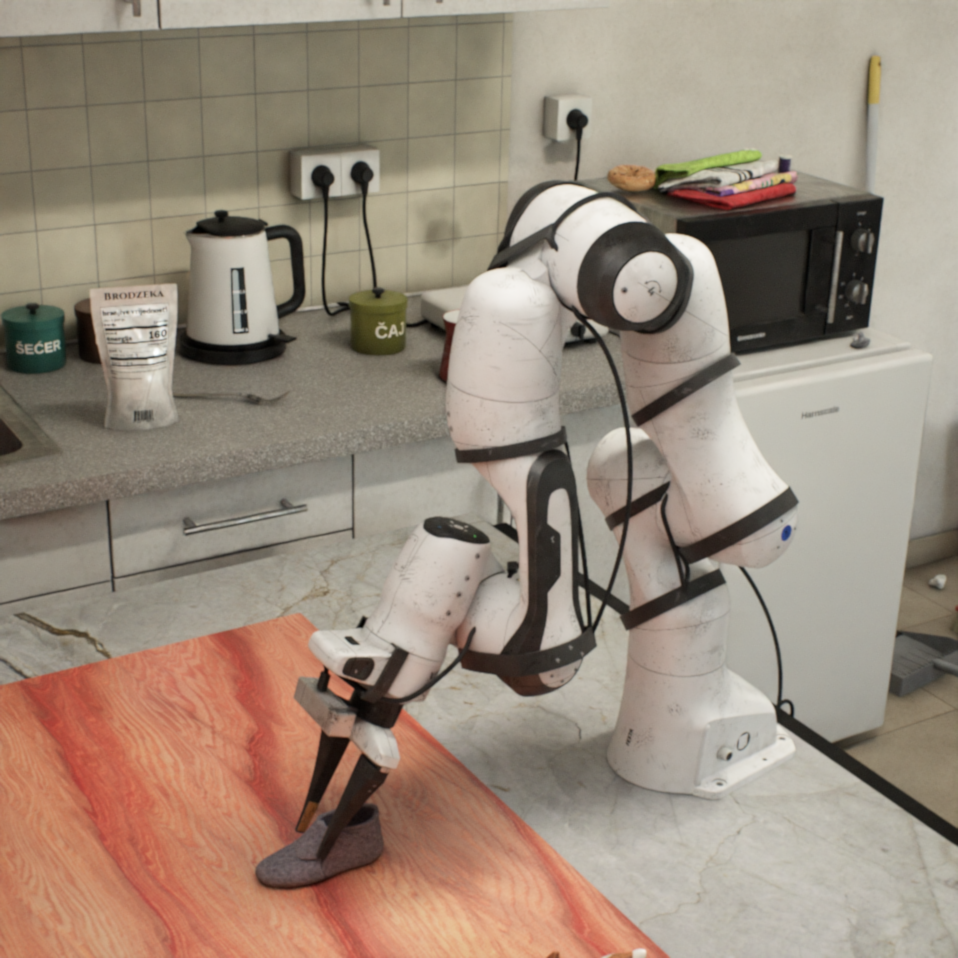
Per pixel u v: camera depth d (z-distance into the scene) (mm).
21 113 2650
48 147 2691
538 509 1571
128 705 1987
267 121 2869
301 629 2177
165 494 2396
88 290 2810
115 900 1638
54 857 1702
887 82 3577
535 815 1794
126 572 2408
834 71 3490
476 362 1550
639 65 3234
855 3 3455
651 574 1786
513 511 1587
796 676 3171
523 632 1611
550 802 1818
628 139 3282
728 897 1668
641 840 1756
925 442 4047
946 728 3445
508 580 1680
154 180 2802
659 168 3000
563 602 1618
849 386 2969
